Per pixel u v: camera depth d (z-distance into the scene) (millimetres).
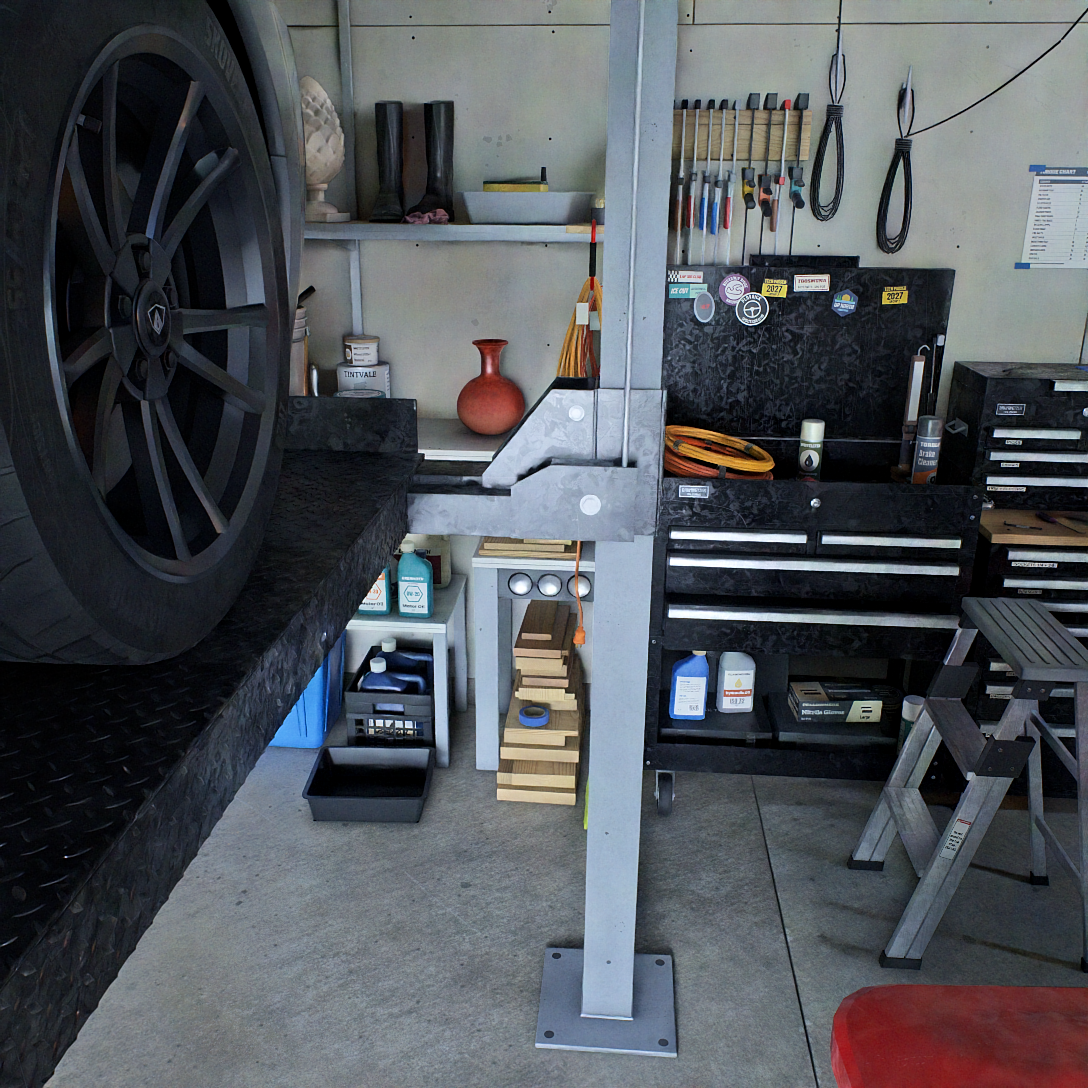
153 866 873
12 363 754
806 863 2819
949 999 884
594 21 2958
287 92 1321
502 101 3046
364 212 3181
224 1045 2200
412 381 3336
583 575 3053
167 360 1099
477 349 3286
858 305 3011
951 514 2651
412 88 3056
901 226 3063
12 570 815
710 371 3109
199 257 1254
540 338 3258
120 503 1209
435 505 1864
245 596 1293
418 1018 2276
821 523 2687
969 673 2586
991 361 3165
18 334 760
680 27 2944
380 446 2033
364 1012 2292
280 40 1309
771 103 2888
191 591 1088
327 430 2031
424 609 3132
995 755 2237
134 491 1227
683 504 2702
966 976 2413
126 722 982
